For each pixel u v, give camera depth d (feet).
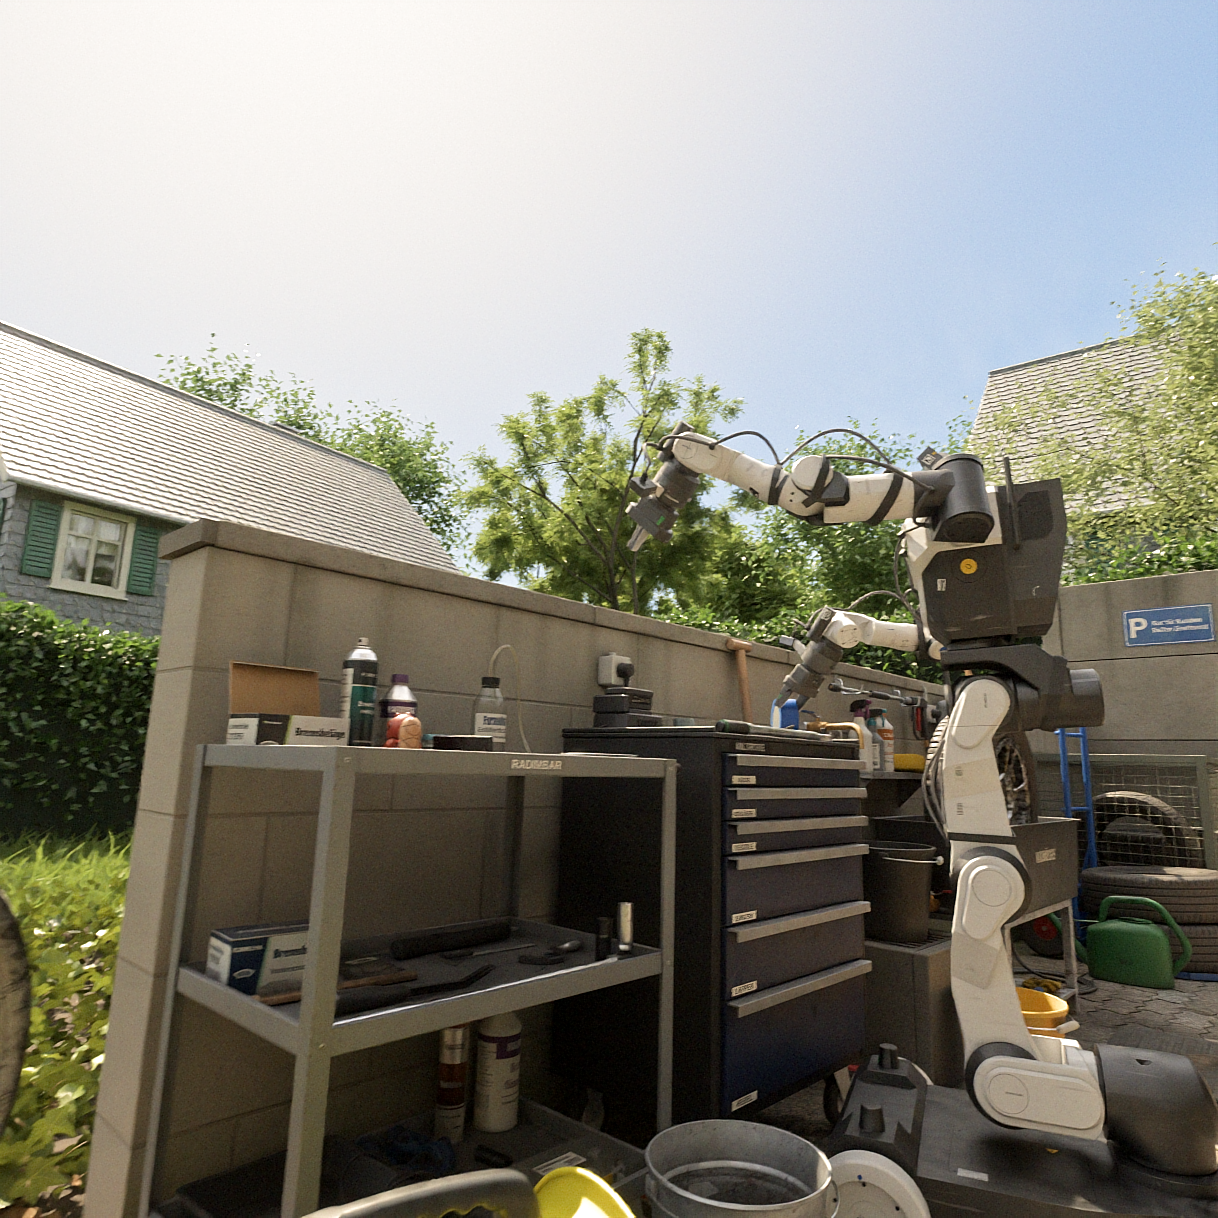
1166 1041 8.710
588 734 6.269
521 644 6.472
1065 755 13.227
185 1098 4.379
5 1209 4.972
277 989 3.951
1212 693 16.985
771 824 5.673
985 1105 4.842
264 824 4.843
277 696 4.690
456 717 5.938
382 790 5.437
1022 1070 4.792
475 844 5.939
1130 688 17.992
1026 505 5.356
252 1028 3.580
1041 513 5.312
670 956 4.858
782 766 5.860
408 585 5.735
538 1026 6.182
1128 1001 10.347
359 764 3.531
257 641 4.931
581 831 6.175
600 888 5.957
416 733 4.466
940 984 7.308
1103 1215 4.207
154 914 4.438
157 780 4.720
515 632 6.439
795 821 5.905
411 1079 5.363
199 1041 4.459
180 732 4.600
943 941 7.846
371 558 5.521
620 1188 4.379
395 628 5.644
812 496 5.138
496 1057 5.266
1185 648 17.426
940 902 8.465
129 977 4.534
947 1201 4.458
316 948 3.306
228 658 4.795
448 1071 5.083
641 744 5.911
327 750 3.498
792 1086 5.743
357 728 4.837
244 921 4.700
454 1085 5.072
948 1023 7.343
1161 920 11.818
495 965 4.490
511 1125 5.243
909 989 7.253
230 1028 4.582
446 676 5.913
